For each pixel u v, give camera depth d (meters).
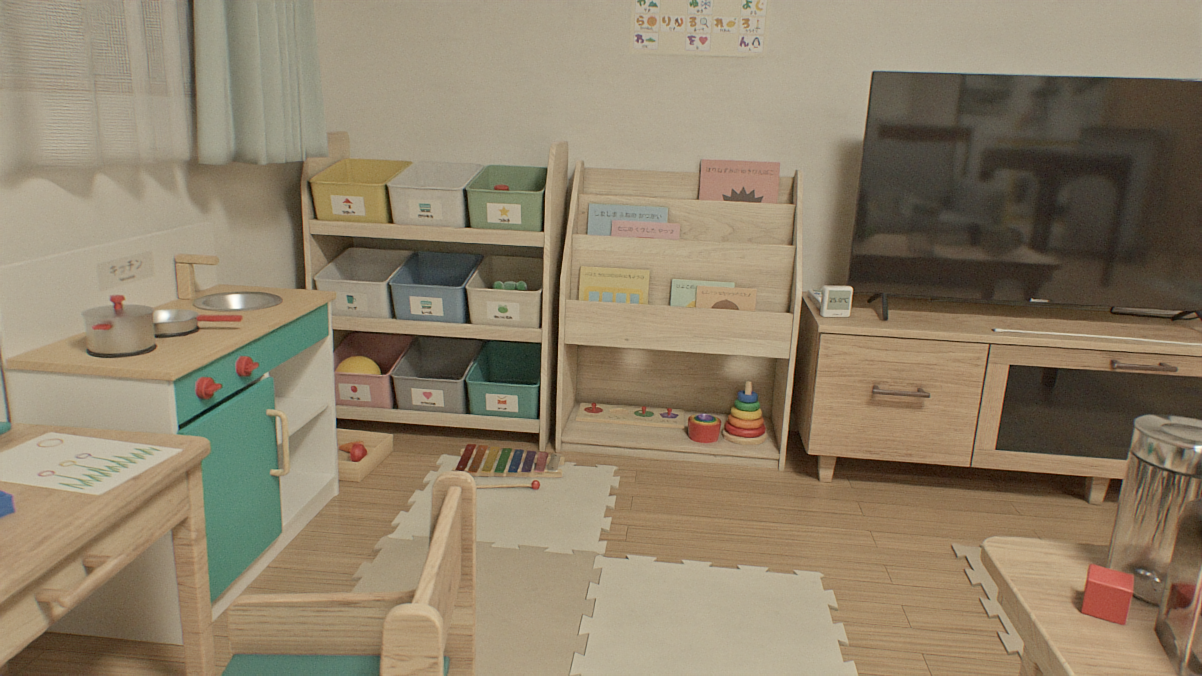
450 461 2.208
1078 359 1.987
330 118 2.469
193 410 1.401
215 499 1.456
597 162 2.416
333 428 1.968
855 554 1.836
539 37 2.349
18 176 1.381
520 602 1.596
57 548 0.923
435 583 0.820
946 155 2.050
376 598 1.058
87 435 1.221
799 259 2.167
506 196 2.148
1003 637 1.550
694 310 2.176
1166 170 2.006
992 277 2.109
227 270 2.021
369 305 2.272
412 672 0.759
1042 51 2.221
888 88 2.027
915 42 2.248
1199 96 1.960
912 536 1.926
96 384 1.345
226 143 1.748
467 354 2.532
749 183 2.347
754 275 2.228
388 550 1.762
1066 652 0.842
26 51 1.356
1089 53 2.210
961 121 2.027
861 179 2.085
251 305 1.828
